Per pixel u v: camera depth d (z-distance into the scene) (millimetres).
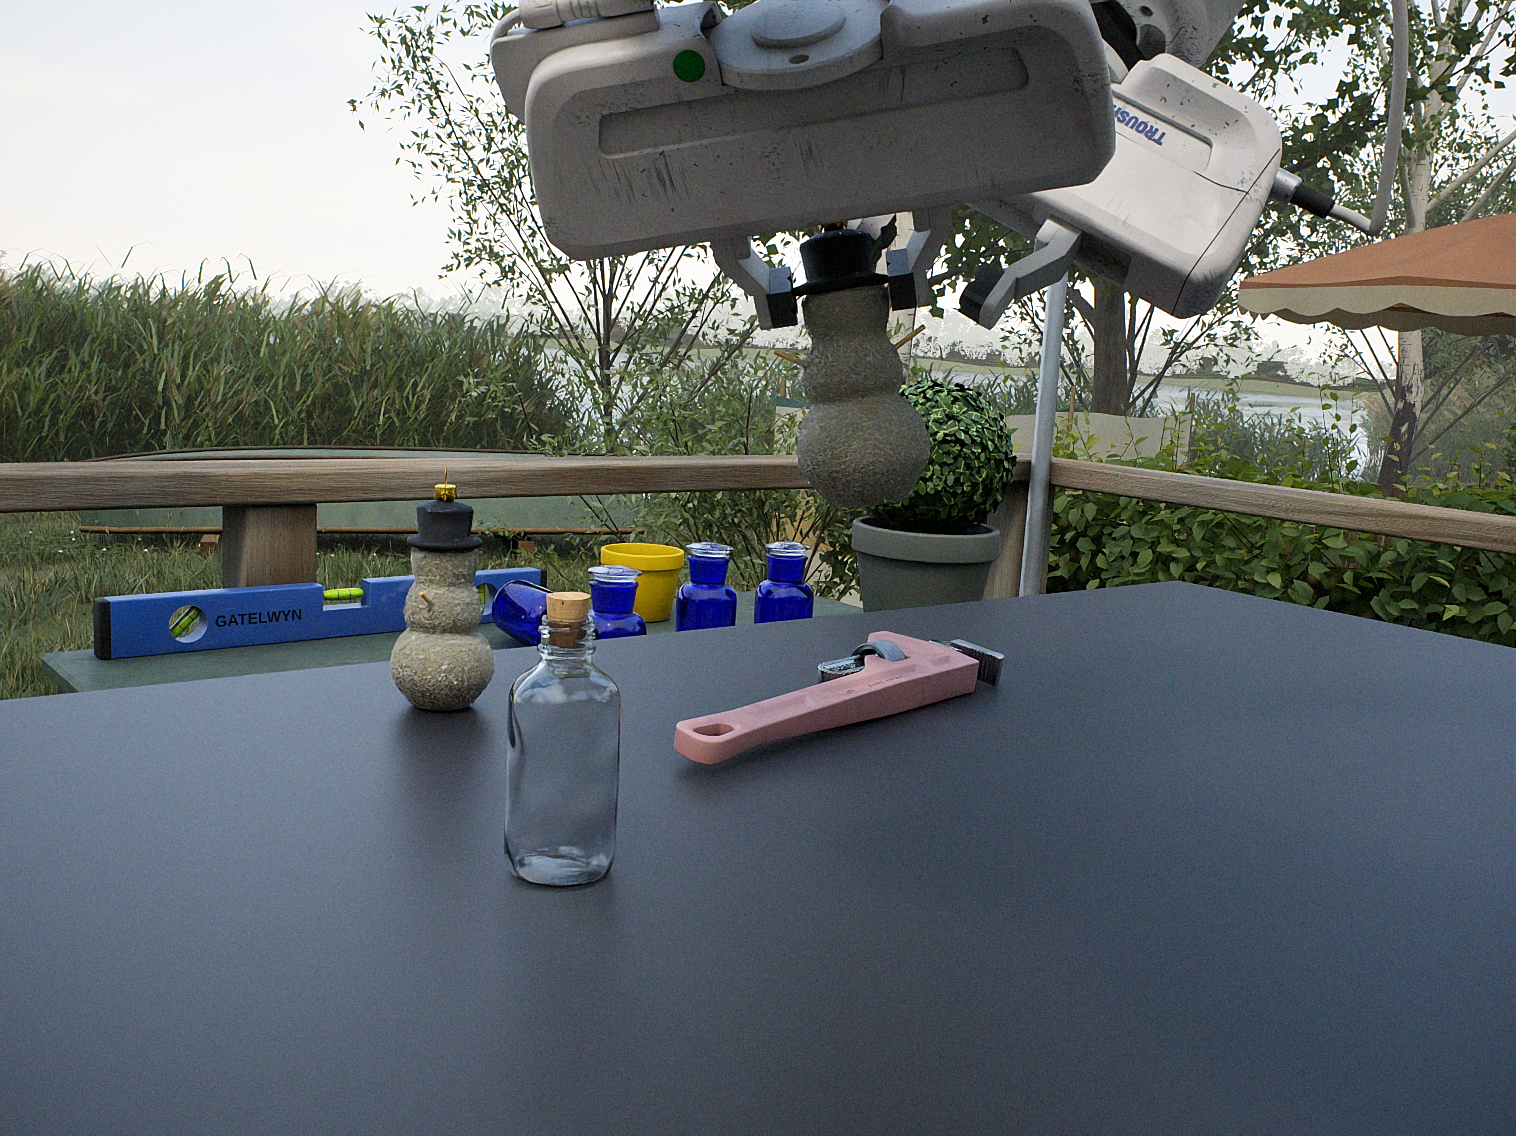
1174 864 544
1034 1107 362
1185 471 3755
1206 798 629
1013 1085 372
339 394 12972
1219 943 471
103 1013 381
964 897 499
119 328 11976
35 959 409
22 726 631
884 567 1376
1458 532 1531
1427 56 16256
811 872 514
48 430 11501
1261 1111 366
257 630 1287
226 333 13503
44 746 605
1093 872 530
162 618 1229
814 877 510
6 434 11725
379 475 1373
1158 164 525
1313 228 16897
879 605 1395
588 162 474
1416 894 526
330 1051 369
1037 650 925
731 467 1651
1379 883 536
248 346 12443
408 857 505
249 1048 368
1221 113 521
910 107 460
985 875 521
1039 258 528
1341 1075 387
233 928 438
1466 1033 416
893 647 781
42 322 12280
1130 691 825
